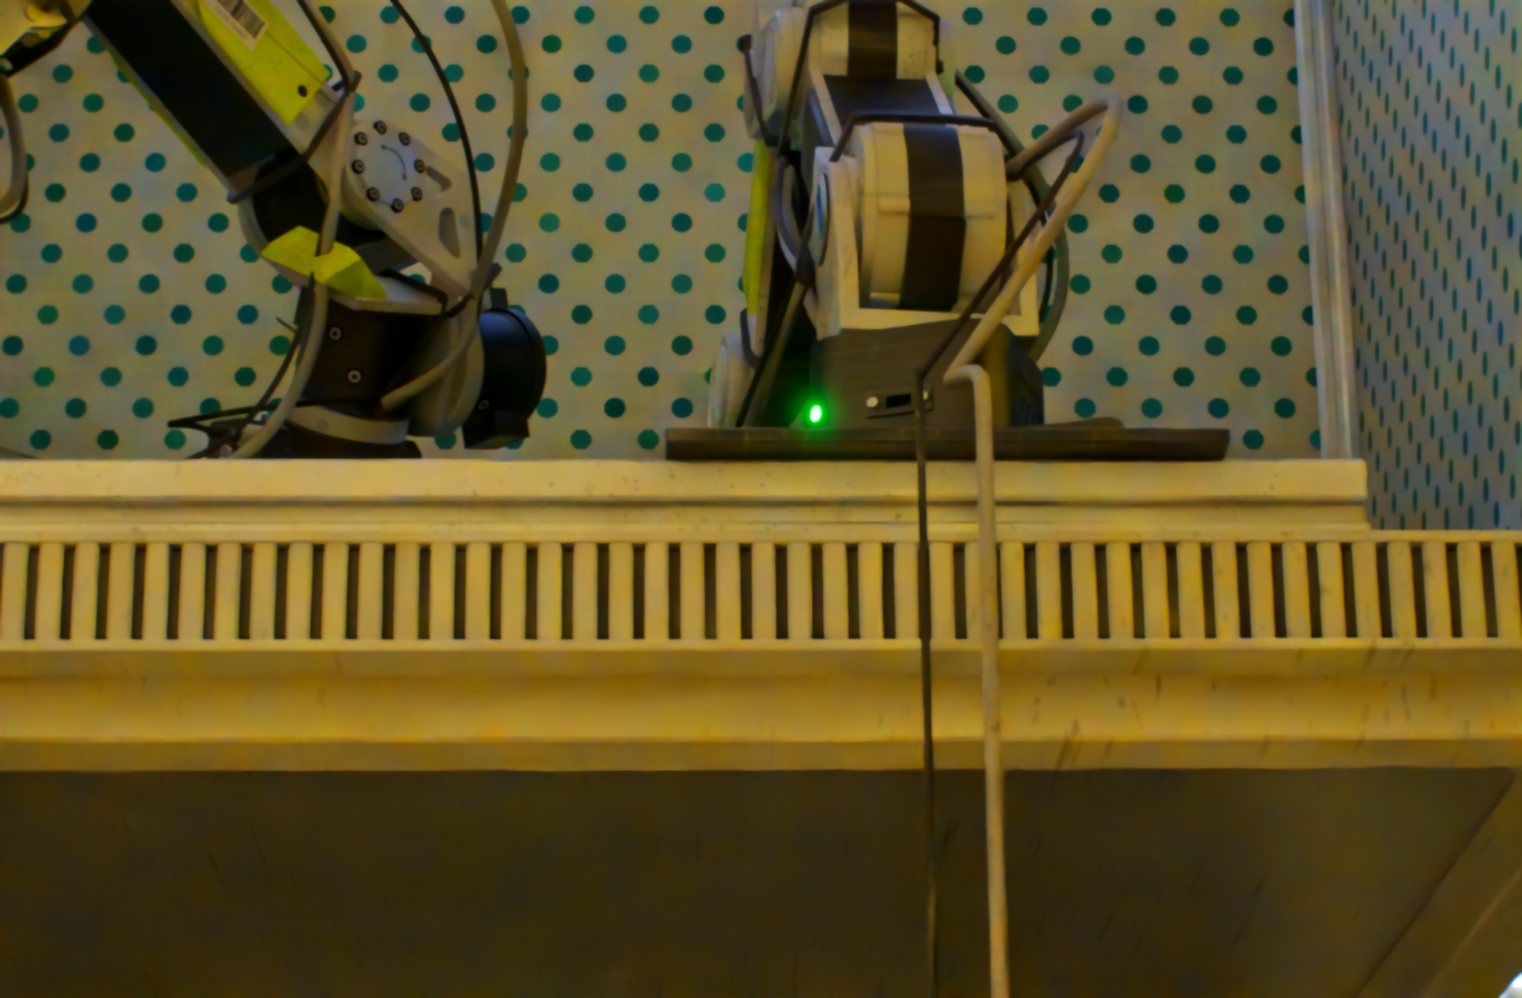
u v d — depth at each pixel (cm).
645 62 234.3
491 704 141.3
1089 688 142.1
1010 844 169.9
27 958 188.1
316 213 178.9
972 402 150.3
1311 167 231.0
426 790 161.1
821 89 170.1
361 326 177.1
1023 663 139.7
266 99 176.1
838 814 165.1
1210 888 177.5
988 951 188.3
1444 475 200.6
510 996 196.3
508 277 229.3
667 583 138.9
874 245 155.1
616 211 231.0
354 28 234.6
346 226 178.5
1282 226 231.8
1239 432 227.2
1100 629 139.0
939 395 150.7
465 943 185.8
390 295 178.1
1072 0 236.5
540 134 232.5
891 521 144.5
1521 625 139.4
